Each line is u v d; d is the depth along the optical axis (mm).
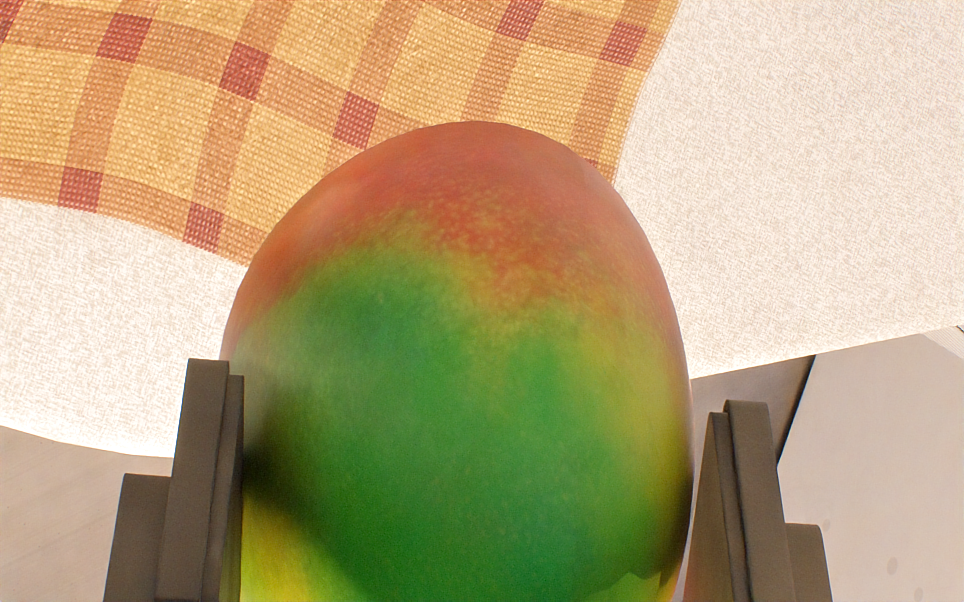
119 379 675
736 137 767
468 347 264
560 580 260
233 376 278
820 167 788
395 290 271
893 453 1828
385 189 285
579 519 260
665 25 736
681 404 279
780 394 1978
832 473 1881
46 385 663
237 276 686
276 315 285
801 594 269
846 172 795
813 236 794
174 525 256
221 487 263
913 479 1804
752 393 1962
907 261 820
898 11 789
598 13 725
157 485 273
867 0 781
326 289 279
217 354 689
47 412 666
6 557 1647
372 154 298
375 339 269
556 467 260
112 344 671
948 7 800
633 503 265
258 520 284
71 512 1665
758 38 761
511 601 259
